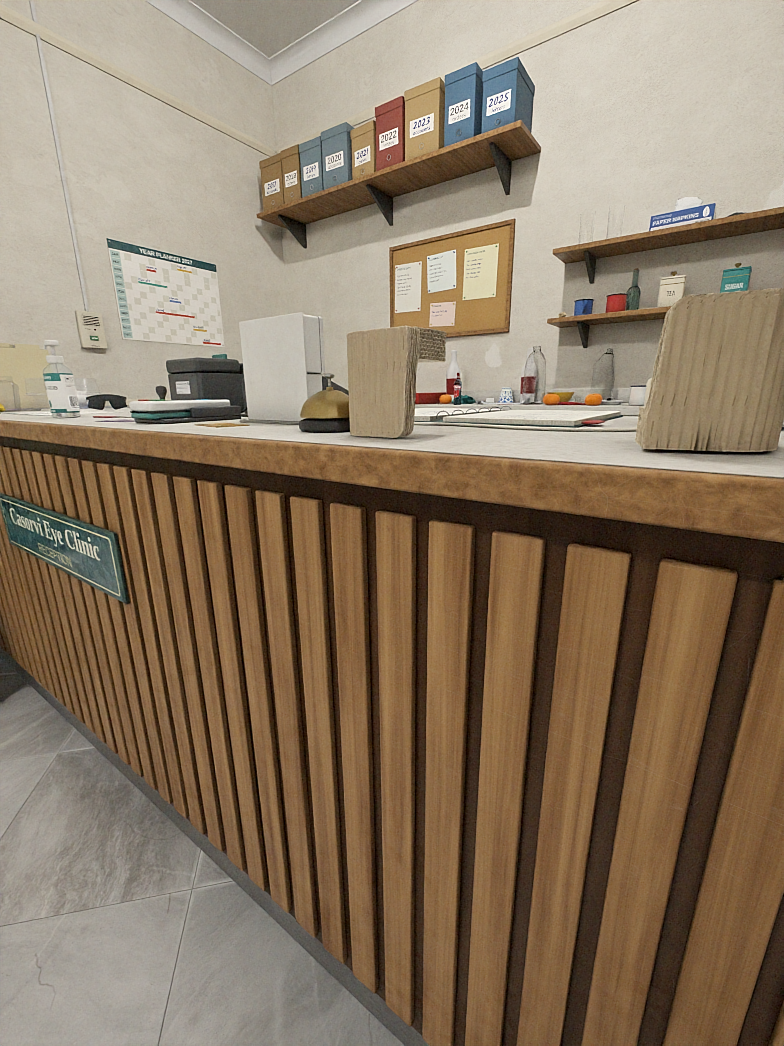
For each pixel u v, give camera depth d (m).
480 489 0.351
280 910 0.831
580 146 2.119
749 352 0.317
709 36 1.792
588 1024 0.442
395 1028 0.694
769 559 0.285
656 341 2.122
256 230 3.098
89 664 1.070
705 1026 0.371
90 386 2.419
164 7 2.431
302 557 0.530
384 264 2.849
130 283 2.500
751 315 0.311
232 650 0.672
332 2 2.487
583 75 2.051
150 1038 0.701
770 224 1.749
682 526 0.278
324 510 0.506
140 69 2.391
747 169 1.816
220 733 0.757
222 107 2.779
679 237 1.887
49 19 2.066
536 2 2.090
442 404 2.360
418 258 2.694
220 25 2.622
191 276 2.772
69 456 0.884
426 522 0.430
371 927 0.626
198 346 2.880
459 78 2.113
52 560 1.027
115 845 1.003
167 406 0.781
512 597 0.383
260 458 0.496
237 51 2.784
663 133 1.938
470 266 2.526
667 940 0.385
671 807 0.346
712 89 1.821
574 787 0.391
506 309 2.461
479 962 0.513
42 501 1.015
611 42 1.969
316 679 0.569
